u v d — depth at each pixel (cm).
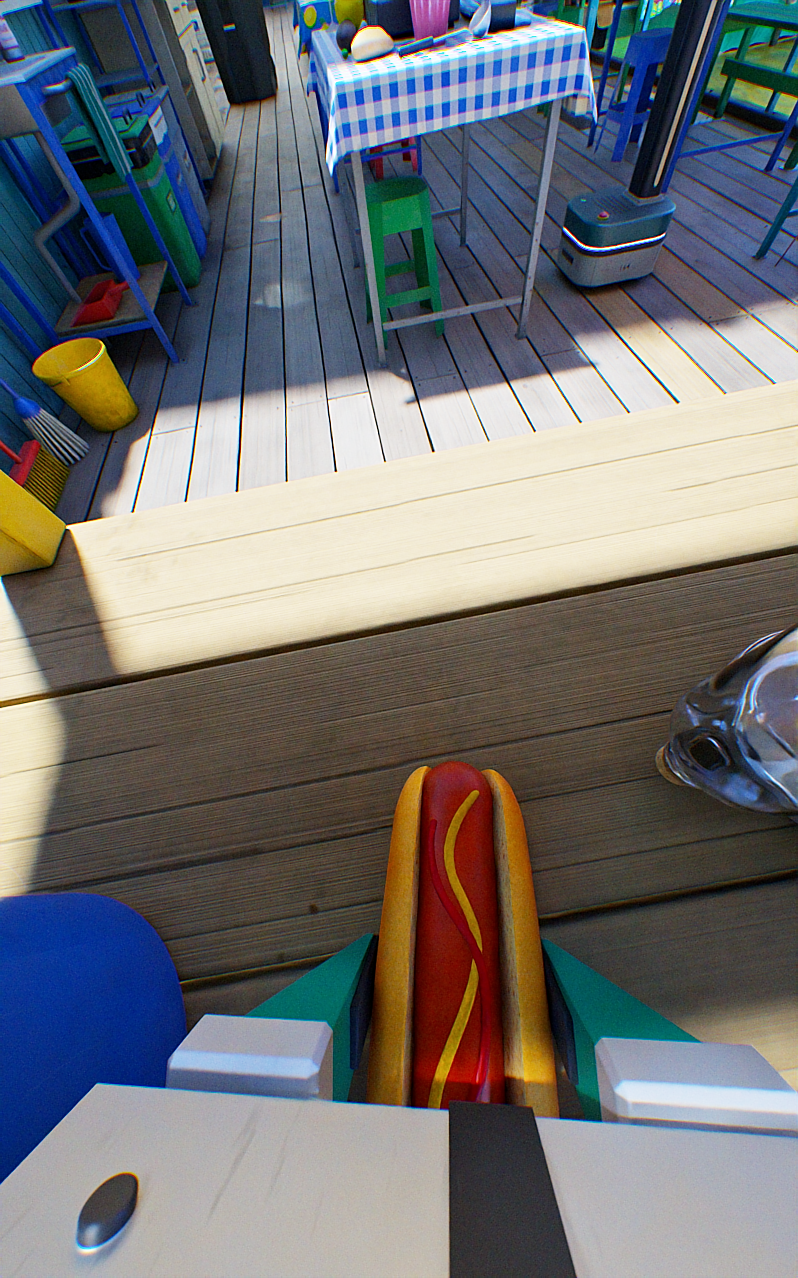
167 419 170.7
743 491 20.3
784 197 211.0
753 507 19.7
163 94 227.9
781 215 170.2
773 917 12.2
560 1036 9.2
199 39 682.3
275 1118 5.8
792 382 23.9
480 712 16.2
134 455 160.5
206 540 22.6
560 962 10.5
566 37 105.5
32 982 8.8
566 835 13.9
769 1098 6.0
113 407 163.4
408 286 206.9
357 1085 11.4
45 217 185.9
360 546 21.2
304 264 234.6
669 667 16.3
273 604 20.0
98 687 19.4
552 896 13.1
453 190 267.7
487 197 255.7
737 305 167.1
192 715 17.5
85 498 150.7
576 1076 8.6
